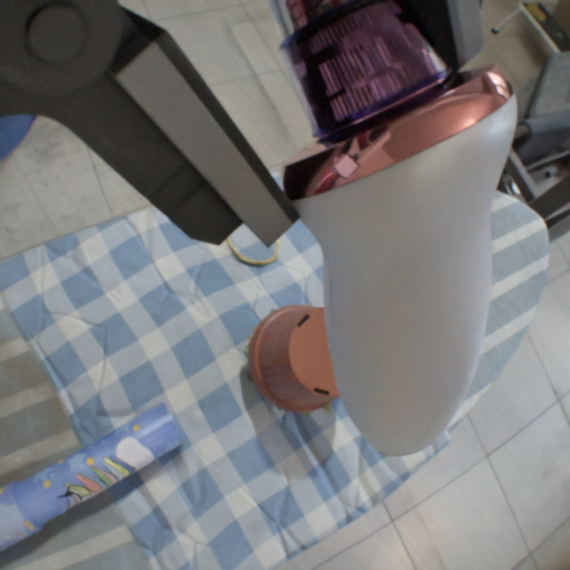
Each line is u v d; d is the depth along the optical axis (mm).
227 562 411
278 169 1626
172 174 56
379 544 1295
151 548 402
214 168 54
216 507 429
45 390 428
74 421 424
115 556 393
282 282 518
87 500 404
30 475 398
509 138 61
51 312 452
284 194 64
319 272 532
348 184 58
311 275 529
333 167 58
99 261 479
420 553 1309
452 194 60
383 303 81
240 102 1686
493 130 56
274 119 1693
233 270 510
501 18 2296
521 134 768
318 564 1240
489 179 63
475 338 103
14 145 1407
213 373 470
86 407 431
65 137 1487
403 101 58
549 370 1621
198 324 483
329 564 1247
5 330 435
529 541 1391
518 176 771
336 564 1250
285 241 535
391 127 53
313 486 455
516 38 2263
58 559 379
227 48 1761
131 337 463
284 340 379
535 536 1402
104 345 454
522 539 1389
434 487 1387
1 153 1351
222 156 54
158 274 490
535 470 1480
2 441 402
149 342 466
